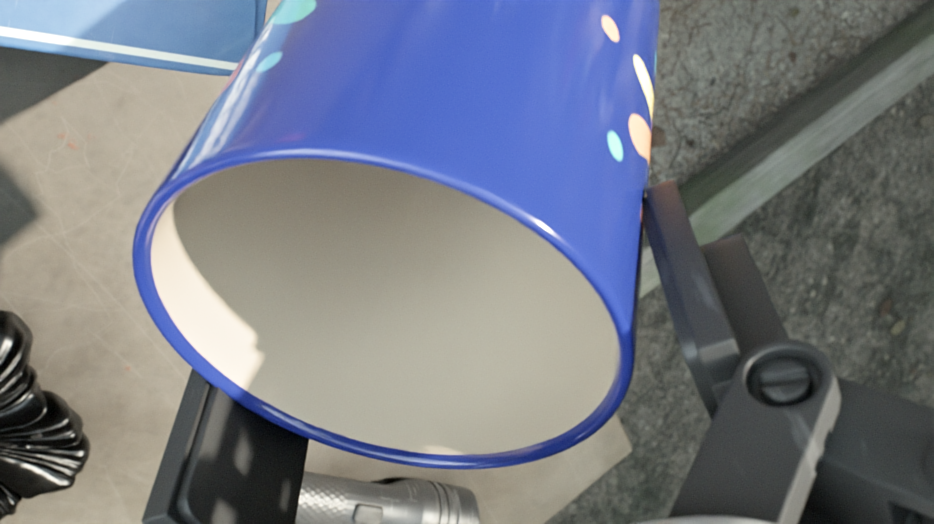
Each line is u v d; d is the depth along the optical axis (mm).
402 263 190
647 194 136
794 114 1873
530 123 113
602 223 114
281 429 165
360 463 492
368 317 178
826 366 101
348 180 195
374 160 101
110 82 364
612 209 119
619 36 144
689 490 97
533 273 182
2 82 344
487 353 171
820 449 97
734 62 1795
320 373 166
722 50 1768
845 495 101
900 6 1987
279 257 170
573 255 106
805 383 101
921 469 92
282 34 128
